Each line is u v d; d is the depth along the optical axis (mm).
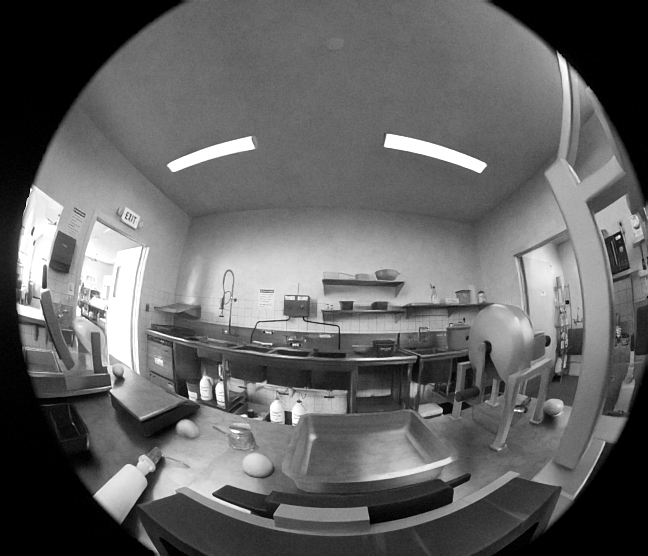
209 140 1222
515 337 274
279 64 635
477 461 194
